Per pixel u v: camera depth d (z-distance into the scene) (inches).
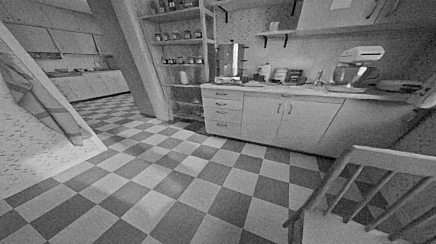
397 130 38.06
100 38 139.85
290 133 51.45
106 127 83.14
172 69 78.99
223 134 65.63
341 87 36.97
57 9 110.21
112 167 51.31
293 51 52.48
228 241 29.90
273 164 52.18
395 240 18.06
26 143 40.86
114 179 46.02
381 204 37.35
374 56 30.85
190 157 56.37
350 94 35.89
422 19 31.34
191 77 77.43
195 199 39.10
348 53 36.59
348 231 19.06
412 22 32.79
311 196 20.64
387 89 37.11
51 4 106.61
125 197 39.84
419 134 34.94
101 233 31.47
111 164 52.83
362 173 47.68
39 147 43.40
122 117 98.16
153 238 30.51
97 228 32.43
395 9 31.89
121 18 58.38
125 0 53.44
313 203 20.56
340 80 37.41
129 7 55.12
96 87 141.85
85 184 44.21
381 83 38.17
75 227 32.66
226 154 58.03
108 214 35.41
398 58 43.48
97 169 50.40
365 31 42.42
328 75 52.90
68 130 45.25
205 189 42.15
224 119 59.61
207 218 34.33
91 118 96.82
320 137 47.90
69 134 46.18
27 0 97.90
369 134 41.37
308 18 38.11
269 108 48.52
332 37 46.20
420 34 39.13
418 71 40.11
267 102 47.44
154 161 54.25
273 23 46.72
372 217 34.26
